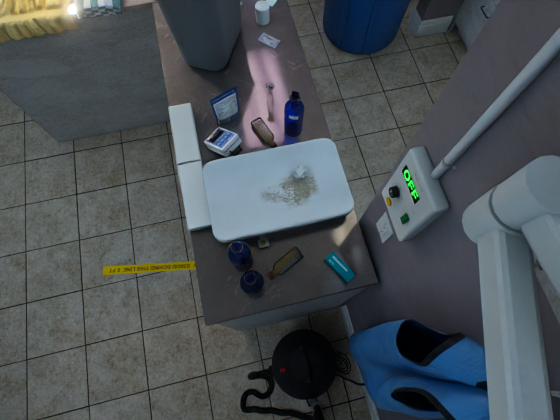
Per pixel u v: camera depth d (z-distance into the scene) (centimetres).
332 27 265.2
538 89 47.8
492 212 38.4
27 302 211.6
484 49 55.7
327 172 132.8
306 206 128.1
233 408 195.1
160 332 207.2
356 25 250.2
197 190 134.1
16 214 229.0
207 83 153.1
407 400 124.7
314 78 267.4
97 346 204.2
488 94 56.9
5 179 236.7
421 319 102.2
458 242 74.6
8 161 241.0
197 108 148.9
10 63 182.2
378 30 253.4
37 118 220.9
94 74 200.5
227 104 137.1
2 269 217.6
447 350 63.8
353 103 260.8
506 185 36.2
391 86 266.2
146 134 249.5
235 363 202.5
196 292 214.9
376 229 122.8
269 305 123.4
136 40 186.9
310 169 133.1
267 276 126.7
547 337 56.1
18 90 198.5
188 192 133.8
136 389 197.4
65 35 172.7
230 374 200.6
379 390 102.0
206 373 200.7
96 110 226.3
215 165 131.3
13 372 199.3
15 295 212.7
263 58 157.9
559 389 56.1
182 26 133.1
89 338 205.6
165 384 198.4
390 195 89.9
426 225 84.0
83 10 160.9
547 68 45.8
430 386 72.2
